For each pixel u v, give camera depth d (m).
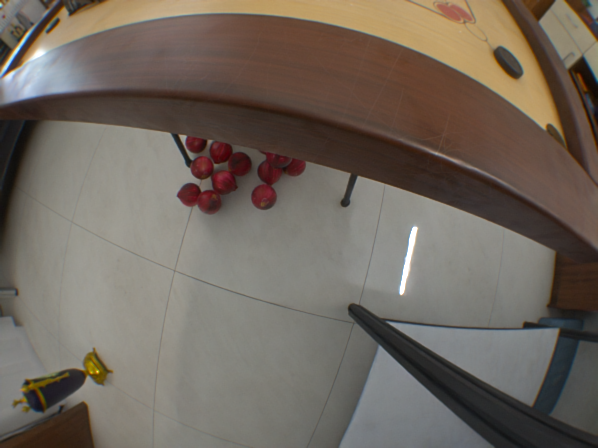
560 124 0.108
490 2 0.140
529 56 0.122
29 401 0.209
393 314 0.689
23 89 0.089
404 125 0.076
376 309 0.693
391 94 0.079
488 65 0.112
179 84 0.079
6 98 0.091
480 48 0.115
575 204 0.073
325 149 0.097
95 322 0.665
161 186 0.756
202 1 0.118
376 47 0.083
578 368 0.367
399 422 0.420
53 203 0.745
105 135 0.797
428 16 0.118
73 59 0.088
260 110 0.080
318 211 0.744
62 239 0.718
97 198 0.749
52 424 0.309
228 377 0.651
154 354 0.656
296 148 0.104
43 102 0.089
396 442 0.406
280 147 0.107
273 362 0.663
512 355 0.438
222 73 0.080
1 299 0.634
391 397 0.435
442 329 0.463
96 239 0.721
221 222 0.736
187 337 0.672
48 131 0.818
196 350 0.665
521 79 0.113
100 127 0.805
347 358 0.665
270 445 0.600
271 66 0.080
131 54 0.084
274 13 0.113
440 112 0.078
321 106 0.077
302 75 0.080
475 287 0.699
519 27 0.134
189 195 0.677
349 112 0.077
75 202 0.746
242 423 0.617
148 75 0.081
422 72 0.082
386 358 0.454
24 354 0.508
